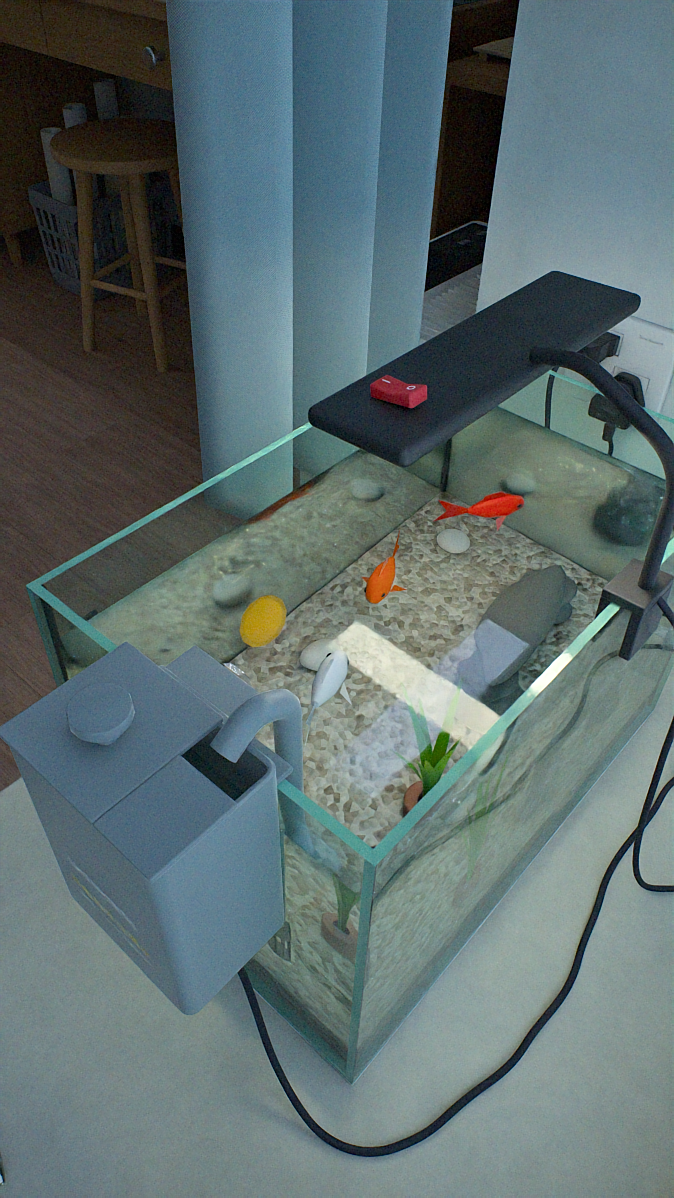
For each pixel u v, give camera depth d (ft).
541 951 1.756
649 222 2.016
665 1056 1.616
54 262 7.206
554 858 1.909
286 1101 1.549
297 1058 1.601
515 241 2.274
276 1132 1.513
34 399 6.050
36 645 4.351
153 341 6.228
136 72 4.308
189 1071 1.582
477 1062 1.602
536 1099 1.559
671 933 1.789
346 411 1.184
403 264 2.208
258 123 1.721
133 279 6.760
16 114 6.894
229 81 1.697
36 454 5.565
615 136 1.970
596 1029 1.648
